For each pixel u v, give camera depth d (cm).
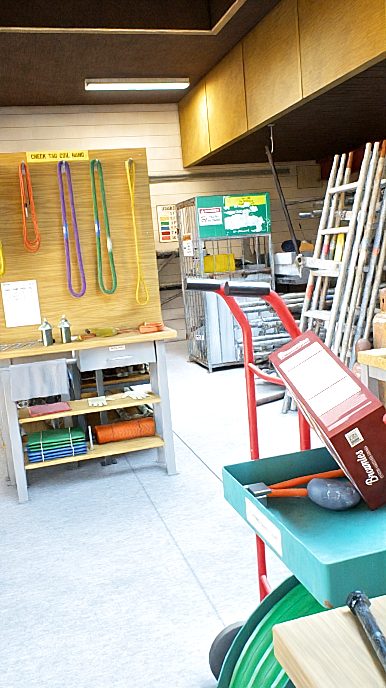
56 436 337.4
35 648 203.0
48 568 255.4
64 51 590.4
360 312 418.5
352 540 94.2
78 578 245.3
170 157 841.1
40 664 194.6
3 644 206.6
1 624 218.3
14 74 647.7
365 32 405.1
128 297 360.1
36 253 342.2
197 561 250.5
